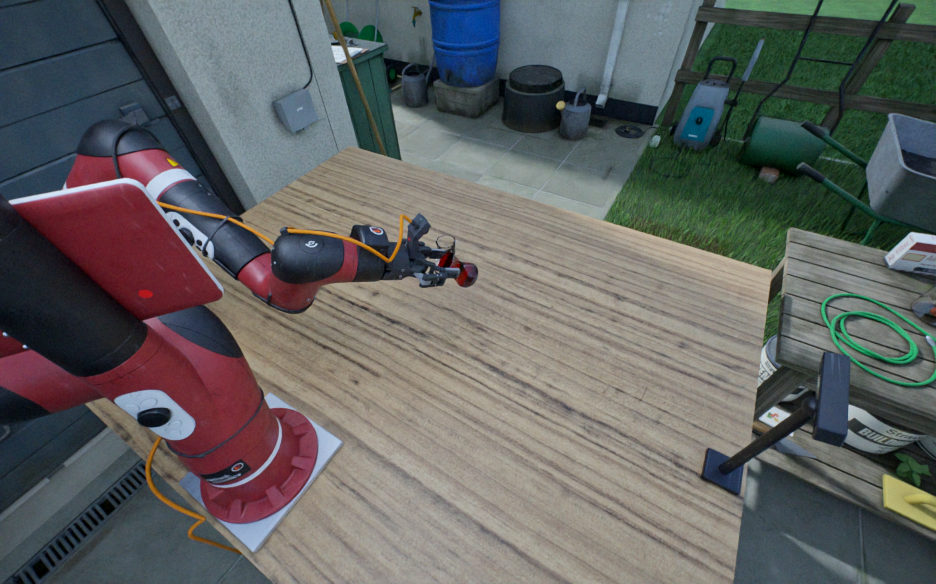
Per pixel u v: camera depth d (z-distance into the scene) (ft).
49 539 4.538
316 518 2.205
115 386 1.389
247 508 2.178
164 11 3.882
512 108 10.617
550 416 2.556
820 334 3.100
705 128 9.227
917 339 3.035
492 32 10.184
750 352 2.824
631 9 9.384
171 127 4.760
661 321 3.040
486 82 11.106
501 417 2.564
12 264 1.033
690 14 9.159
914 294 3.336
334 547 2.107
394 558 2.063
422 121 11.589
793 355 2.981
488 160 9.930
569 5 9.989
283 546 2.119
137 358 1.397
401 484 2.309
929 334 3.035
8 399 1.482
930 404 2.684
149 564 4.335
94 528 4.601
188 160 5.056
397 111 12.130
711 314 3.068
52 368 1.498
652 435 2.448
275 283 2.152
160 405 1.527
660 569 1.989
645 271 3.410
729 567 1.984
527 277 3.415
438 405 2.638
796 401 4.555
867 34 7.712
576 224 3.882
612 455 2.375
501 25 11.174
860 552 4.173
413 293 3.338
